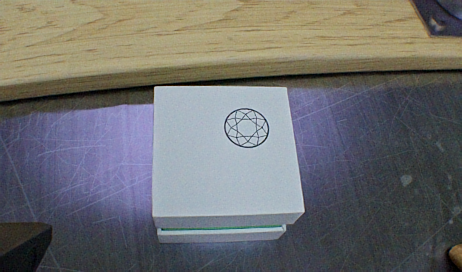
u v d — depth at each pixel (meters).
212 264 0.194
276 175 0.167
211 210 0.157
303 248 0.203
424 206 0.221
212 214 0.156
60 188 0.202
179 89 0.181
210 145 0.170
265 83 0.248
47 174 0.205
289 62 0.237
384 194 0.222
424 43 0.255
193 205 0.157
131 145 0.219
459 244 0.208
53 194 0.200
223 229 0.185
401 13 0.266
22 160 0.206
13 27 0.222
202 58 0.225
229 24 0.239
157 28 0.232
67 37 0.222
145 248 0.194
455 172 0.235
